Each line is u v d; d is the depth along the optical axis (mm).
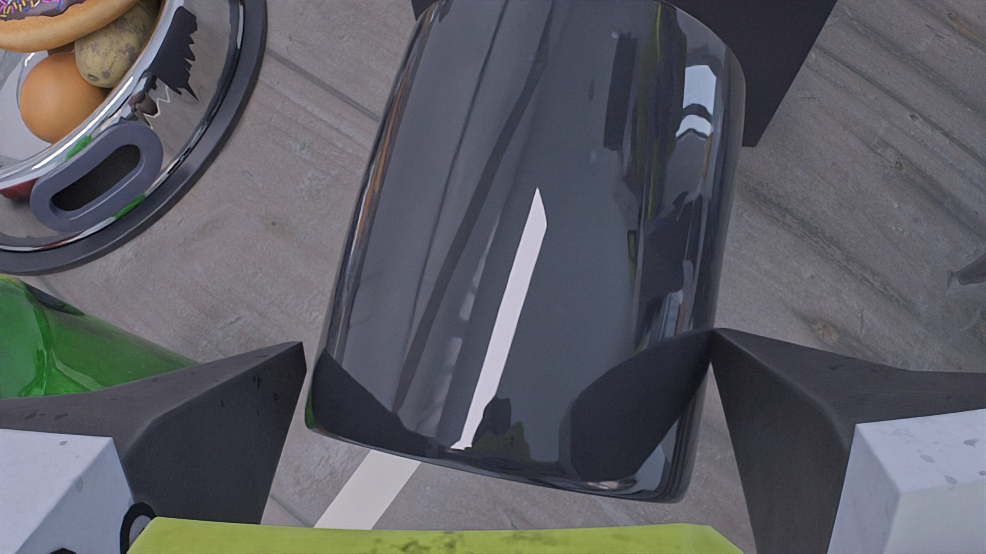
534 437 99
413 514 306
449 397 101
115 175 361
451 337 103
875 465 57
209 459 89
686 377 112
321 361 121
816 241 329
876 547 56
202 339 333
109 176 361
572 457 100
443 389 102
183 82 339
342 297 120
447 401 101
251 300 337
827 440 69
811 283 324
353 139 357
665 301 108
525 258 104
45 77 316
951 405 67
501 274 104
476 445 99
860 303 320
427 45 126
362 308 114
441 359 103
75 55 317
